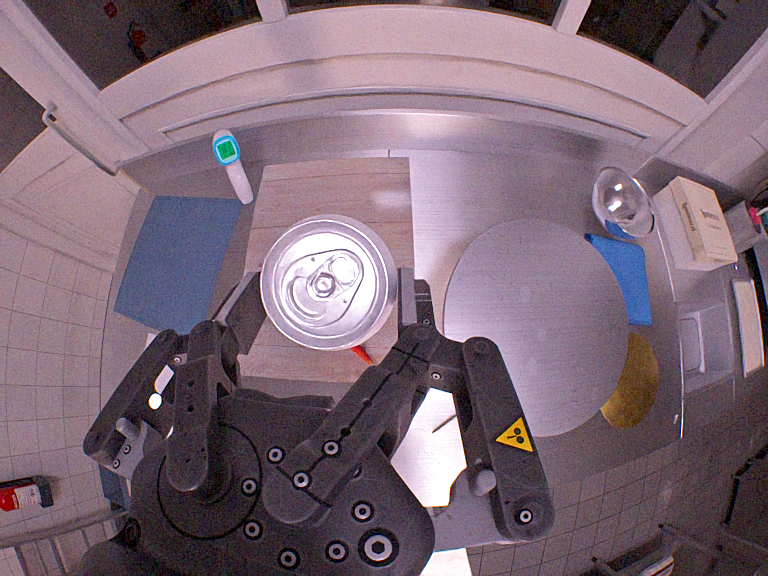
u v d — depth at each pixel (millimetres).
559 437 378
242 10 639
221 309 101
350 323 116
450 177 508
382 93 533
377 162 519
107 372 428
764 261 369
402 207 490
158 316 457
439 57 431
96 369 1176
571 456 367
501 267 333
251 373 424
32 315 732
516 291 325
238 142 476
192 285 470
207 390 63
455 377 81
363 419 58
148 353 80
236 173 445
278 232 487
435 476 376
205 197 522
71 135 390
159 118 499
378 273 116
